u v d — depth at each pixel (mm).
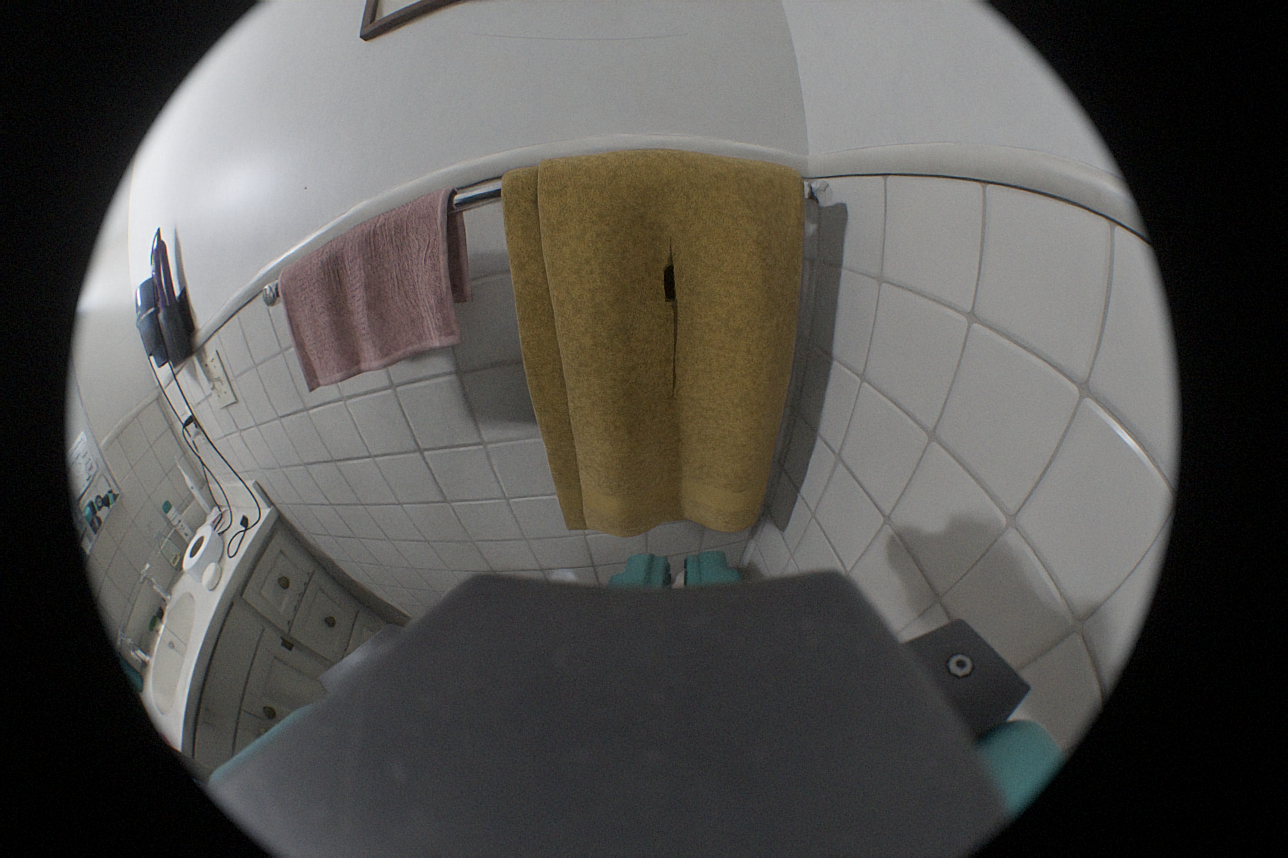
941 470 173
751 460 326
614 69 182
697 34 151
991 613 92
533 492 474
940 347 163
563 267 225
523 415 400
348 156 176
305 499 443
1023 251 60
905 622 190
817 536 380
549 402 300
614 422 293
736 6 115
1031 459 82
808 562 400
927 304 167
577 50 163
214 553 249
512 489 467
